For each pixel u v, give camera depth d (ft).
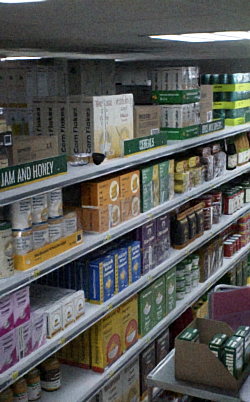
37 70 10.942
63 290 8.637
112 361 9.521
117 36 8.492
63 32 7.544
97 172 8.543
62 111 8.907
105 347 9.275
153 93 11.810
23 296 7.317
